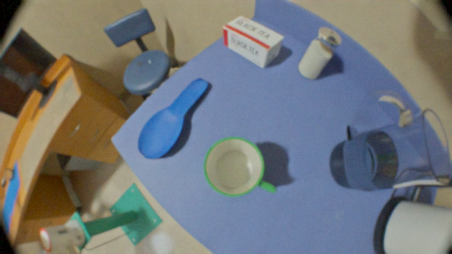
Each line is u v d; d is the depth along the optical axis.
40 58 0.365
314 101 0.328
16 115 0.353
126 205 1.053
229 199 0.271
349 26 0.257
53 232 0.312
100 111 0.709
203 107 0.325
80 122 0.616
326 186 0.273
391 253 0.168
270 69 0.354
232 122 0.314
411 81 0.210
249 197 0.272
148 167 0.288
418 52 0.155
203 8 0.552
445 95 0.138
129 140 0.305
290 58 0.366
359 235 0.233
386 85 0.270
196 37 0.800
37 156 0.425
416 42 0.146
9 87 0.255
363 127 0.309
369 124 0.311
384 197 0.254
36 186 0.635
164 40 1.151
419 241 0.111
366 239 0.228
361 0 0.185
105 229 0.650
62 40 0.514
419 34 0.129
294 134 0.306
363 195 0.261
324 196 0.267
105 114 0.755
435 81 0.149
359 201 0.258
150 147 0.291
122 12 0.751
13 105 0.315
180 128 0.291
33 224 0.434
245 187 0.221
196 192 0.275
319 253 0.230
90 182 1.110
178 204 0.268
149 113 0.323
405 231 0.153
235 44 0.347
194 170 0.287
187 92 0.329
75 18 0.499
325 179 0.277
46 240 0.265
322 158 0.290
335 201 0.262
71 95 0.520
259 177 0.191
